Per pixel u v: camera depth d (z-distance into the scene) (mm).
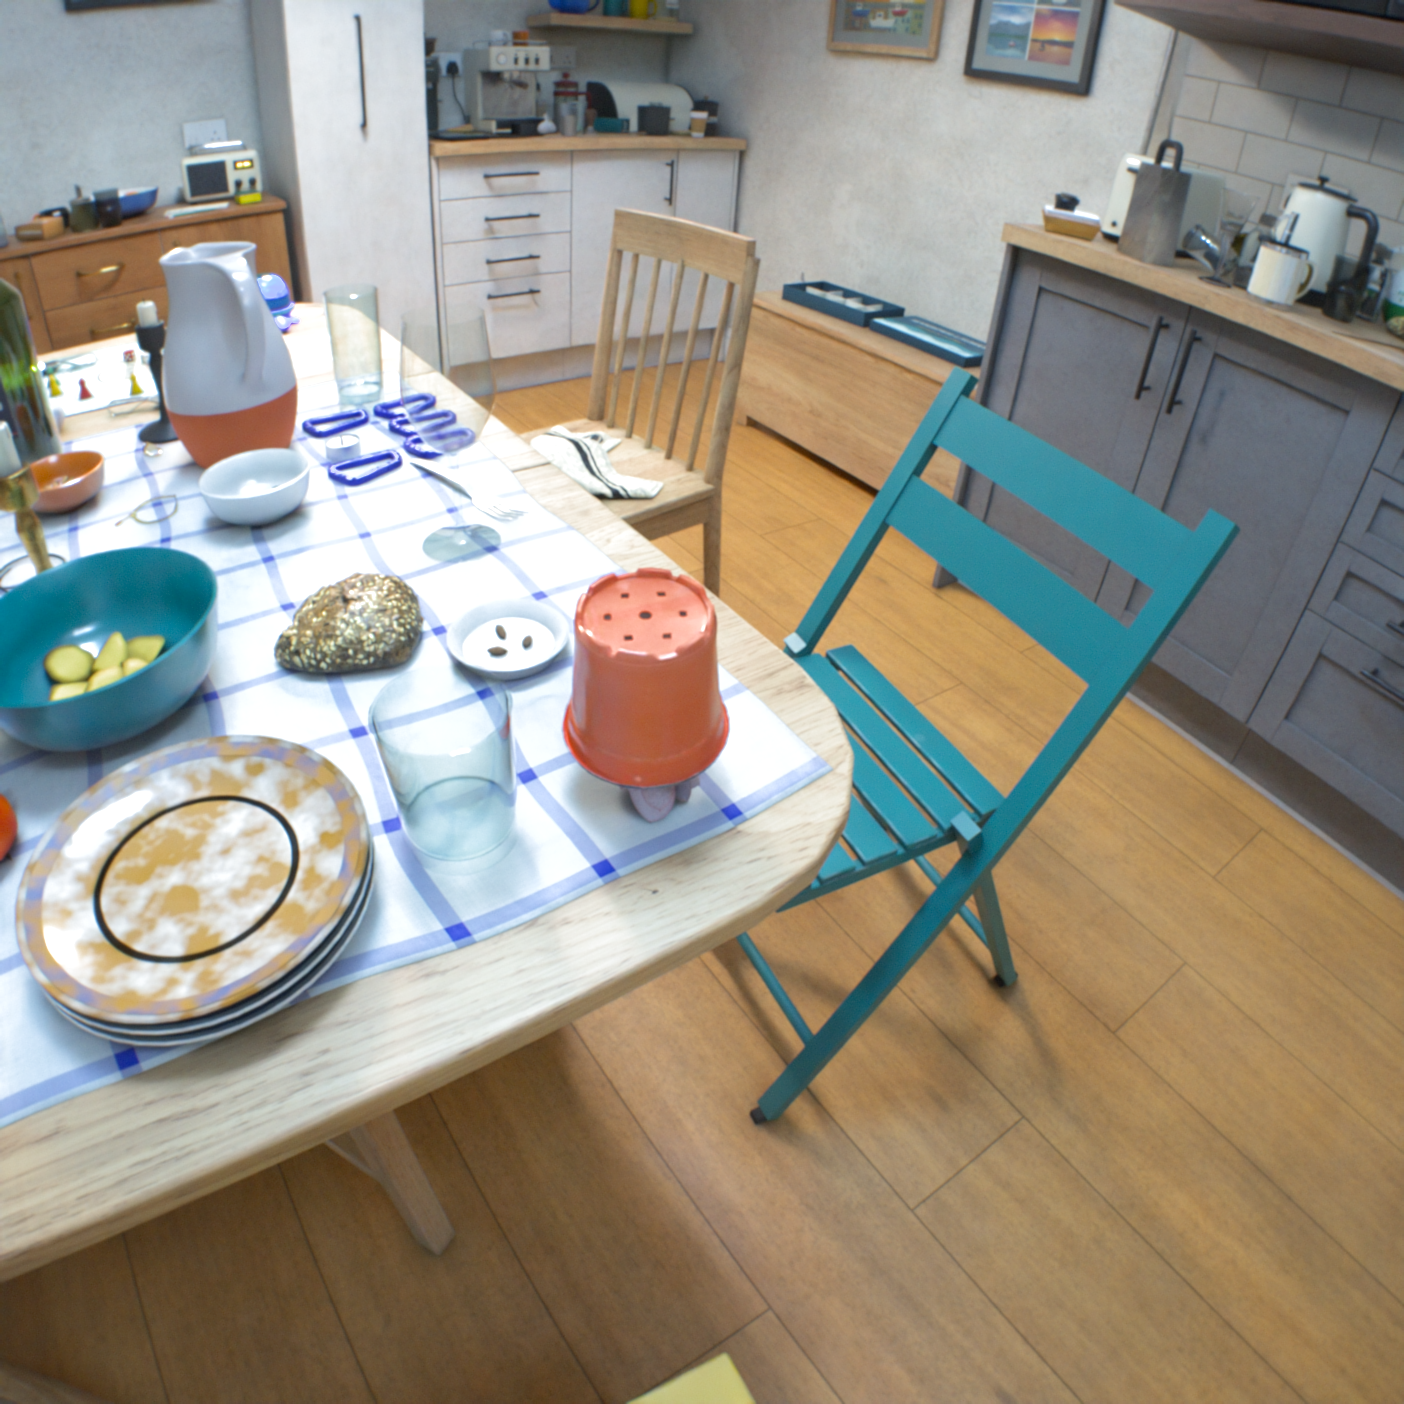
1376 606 1322
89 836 430
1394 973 1318
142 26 2109
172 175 2433
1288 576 1443
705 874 493
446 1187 997
